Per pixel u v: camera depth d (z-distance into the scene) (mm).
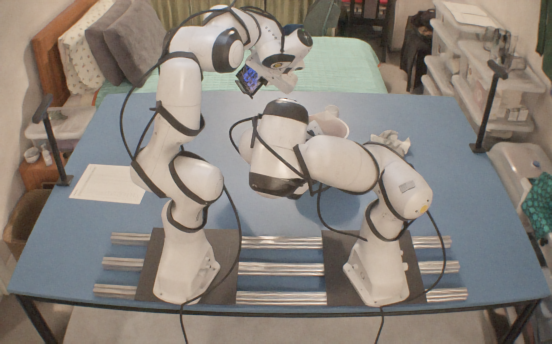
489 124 2533
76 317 1804
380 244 1230
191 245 1257
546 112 2205
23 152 2342
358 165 986
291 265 1378
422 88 3717
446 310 1312
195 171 1104
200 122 1145
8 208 2184
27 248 1458
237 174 1766
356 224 1551
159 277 1265
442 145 1908
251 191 1689
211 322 1810
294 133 975
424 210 1070
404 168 1098
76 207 1625
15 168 2257
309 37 1450
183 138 1084
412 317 1804
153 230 1486
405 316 1810
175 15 4274
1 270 2065
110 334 1749
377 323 1791
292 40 1422
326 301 1281
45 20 2458
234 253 1409
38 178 2275
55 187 1714
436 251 1445
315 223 1558
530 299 1278
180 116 1059
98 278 1370
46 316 2056
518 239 1467
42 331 1481
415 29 3509
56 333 1983
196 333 1768
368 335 1748
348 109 2133
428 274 1372
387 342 1718
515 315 1772
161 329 1779
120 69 2637
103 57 2548
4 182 2142
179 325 1796
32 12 2279
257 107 2150
